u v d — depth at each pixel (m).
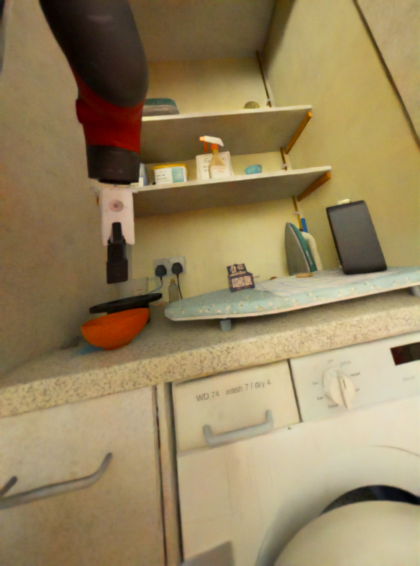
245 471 0.303
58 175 0.496
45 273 0.419
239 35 1.112
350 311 0.353
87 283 0.550
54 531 0.249
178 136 0.837
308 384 0.334
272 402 0.324
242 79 1.190
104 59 0.191
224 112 0.758
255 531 0.286
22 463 0.263
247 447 0.310
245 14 1.022
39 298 0.398
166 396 0.312
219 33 1.088
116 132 0.294
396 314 0.324
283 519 0.298
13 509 0.251
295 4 0.812
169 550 0.261
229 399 0.321
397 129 0.468
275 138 0.959
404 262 0.496
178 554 0.273
